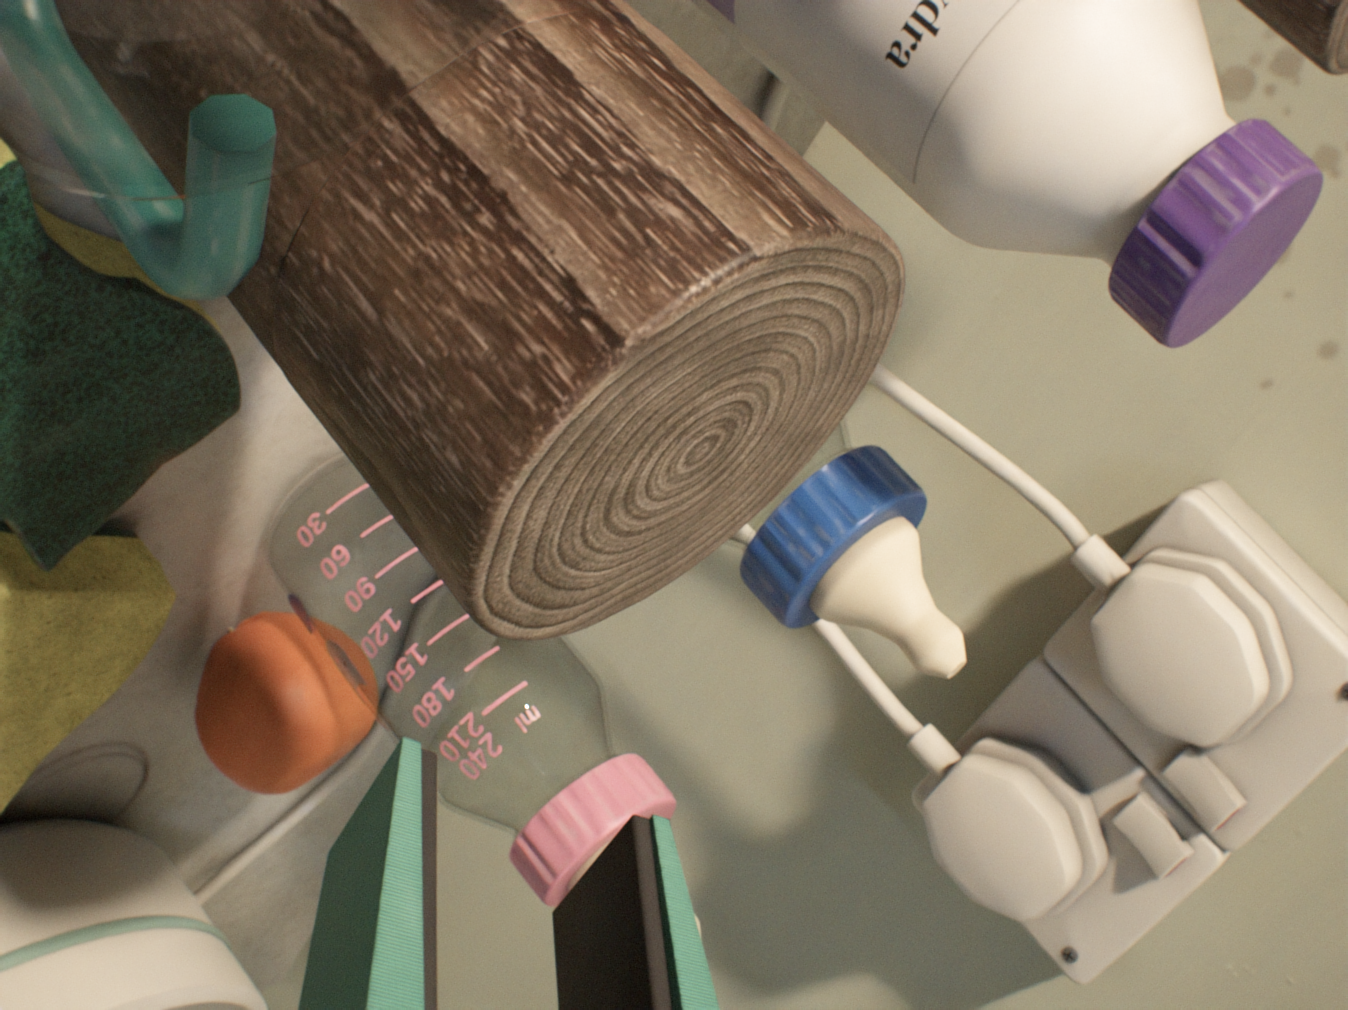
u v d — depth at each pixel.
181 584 0.456
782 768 0.588
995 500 0.516
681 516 0.246
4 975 0.429
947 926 0.552
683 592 0.604
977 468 0.518
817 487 0.364
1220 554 0.439
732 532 0.267
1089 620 0.468
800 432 0.254
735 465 0.245
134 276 0.320
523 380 0.198
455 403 0.203
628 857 0.151
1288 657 0.429
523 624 0.235
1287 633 0.430
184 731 0.523
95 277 0.305
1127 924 0.474
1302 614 0.426
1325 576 0.450
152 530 0.426
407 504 0.218
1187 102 0.286
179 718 0.514
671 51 0.230
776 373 0.230
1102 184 0.289
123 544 0.404
